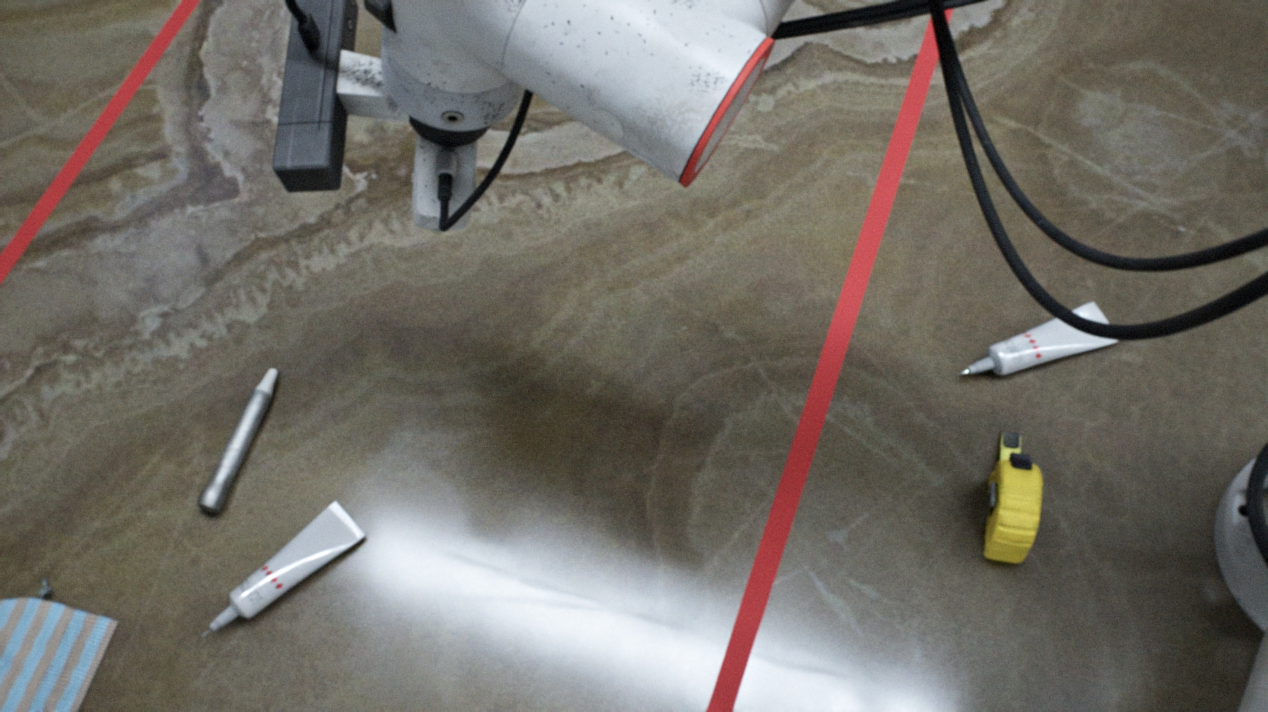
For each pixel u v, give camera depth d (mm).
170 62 1082
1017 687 763
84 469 886
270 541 848
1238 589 773
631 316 917
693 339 904
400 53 614
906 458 844
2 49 1106
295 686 796
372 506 855
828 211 952
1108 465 831
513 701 781
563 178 987
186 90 1064
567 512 843
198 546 850
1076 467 832
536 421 879
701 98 544
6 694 805
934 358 881
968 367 859
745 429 864
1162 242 916
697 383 885
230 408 903
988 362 859
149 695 800
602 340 909
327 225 980
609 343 907
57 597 839
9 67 1094
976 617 786
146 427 900
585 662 790
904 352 886
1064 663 768
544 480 856
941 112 992
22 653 818
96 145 1040
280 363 919
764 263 932
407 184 995
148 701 798
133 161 1028
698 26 549
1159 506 814
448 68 606
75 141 1044
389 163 1007
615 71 549
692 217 958
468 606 814
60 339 944
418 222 699
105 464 887
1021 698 759
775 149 986
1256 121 965
